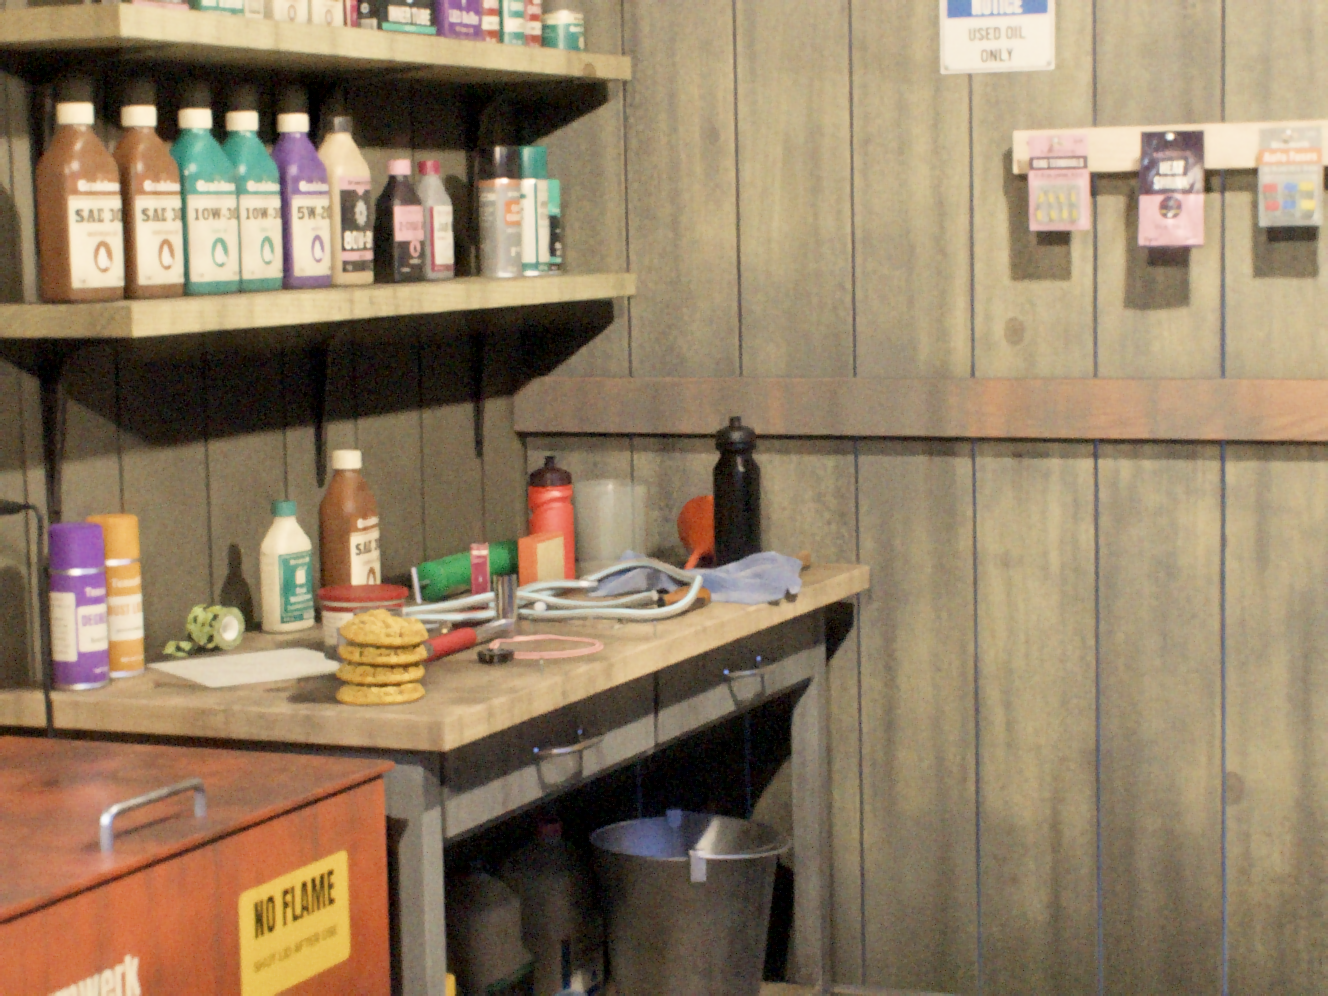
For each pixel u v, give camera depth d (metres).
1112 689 4.383
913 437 4.469
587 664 3.520
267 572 3.831
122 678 3.489
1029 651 4.429
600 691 3.537
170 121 3.754
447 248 4.179
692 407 4.571
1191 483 4.302
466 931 4.043
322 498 4.134
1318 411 4.179
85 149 3.341
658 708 3.852
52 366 3.504
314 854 2.929
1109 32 4.283
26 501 3.486
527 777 3.479
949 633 4.478
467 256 4.537
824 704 4.448
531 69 4.203
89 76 3.585
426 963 3.257
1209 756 4.334
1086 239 4.328
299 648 3.694
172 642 3.680
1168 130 4.149
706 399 4.560
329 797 2.956
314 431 4.108
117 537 3.473
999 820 4.476
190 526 3.816
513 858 4.327
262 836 2.835
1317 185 4.078
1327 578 4.236
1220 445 4.281
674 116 4.574
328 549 3.911
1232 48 4.214
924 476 4.468
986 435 4.382
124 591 3.482
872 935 4.580
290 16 3.699
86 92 3.580
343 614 3.646
